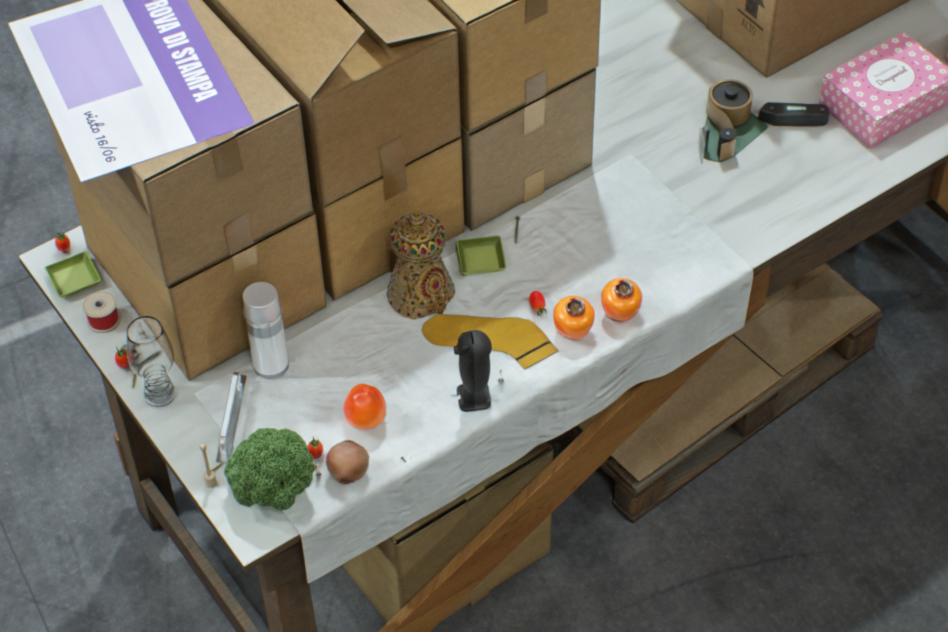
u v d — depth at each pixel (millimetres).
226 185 3119
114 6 3263
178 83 3137
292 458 3146
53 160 4969
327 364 3418
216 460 3284
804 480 4281
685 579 4120
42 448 4372
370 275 3525
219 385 3391
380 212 3419
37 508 4266
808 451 4332
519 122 3485
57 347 4564
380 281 3544
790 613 4061
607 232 3613
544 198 3673
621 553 4165
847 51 3927
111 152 3037
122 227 3261
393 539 3724
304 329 3472
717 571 4131
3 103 5110
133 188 3069
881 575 4118
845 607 4068
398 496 3292
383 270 3539
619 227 3620
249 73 3153
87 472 4327
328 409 3353
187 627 4063
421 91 3261
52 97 3121
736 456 4327
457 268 3560
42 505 4271
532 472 3867
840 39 3951
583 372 3408
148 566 4163
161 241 3111
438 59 3234
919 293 4629
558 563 4151
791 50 3868
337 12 3123
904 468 4298
